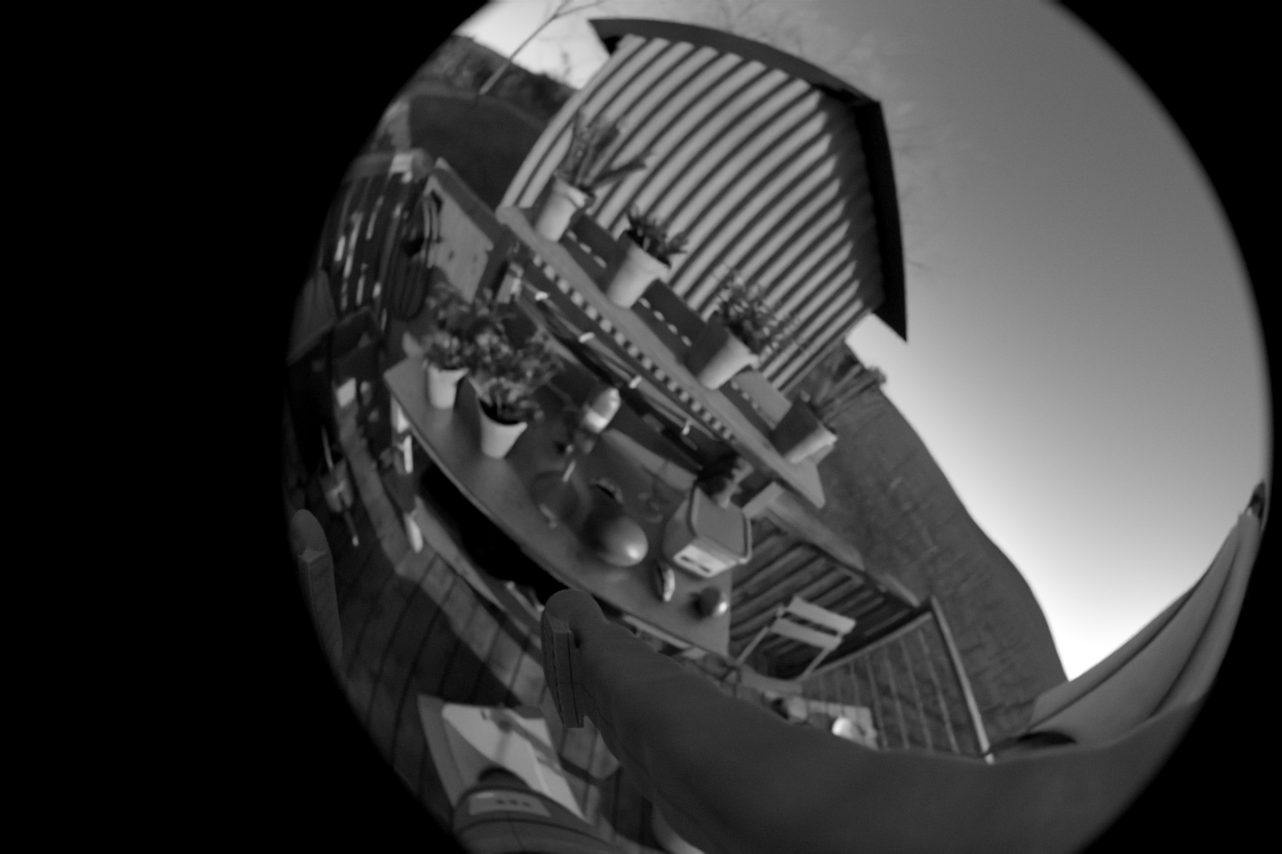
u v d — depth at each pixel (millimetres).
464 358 341
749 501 922
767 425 761
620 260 481
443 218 423
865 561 1257
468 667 519
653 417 861
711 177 1392
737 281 1869
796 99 1162
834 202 1660
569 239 530
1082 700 230
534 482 529
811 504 4076
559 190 386
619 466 784
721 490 747
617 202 1324
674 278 1745
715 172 1380
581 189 478
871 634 1451
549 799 167
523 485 509
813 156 1439
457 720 275
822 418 687
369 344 423
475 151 2025
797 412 671
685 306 670
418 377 353
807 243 1830
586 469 683
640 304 624
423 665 347
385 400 612
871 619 1516
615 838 392
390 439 604
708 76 957
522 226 395
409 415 310
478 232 495
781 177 1482
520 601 717
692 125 1163
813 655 1618
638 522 720
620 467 785
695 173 1352
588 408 647
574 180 454
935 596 6139
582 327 668
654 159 1233
